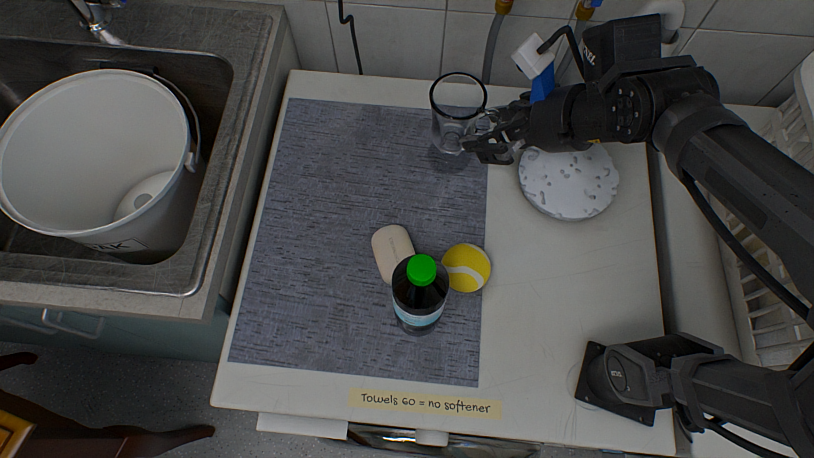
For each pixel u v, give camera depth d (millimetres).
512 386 631
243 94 741
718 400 387
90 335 792
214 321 760
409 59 903
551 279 686
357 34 859
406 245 671
